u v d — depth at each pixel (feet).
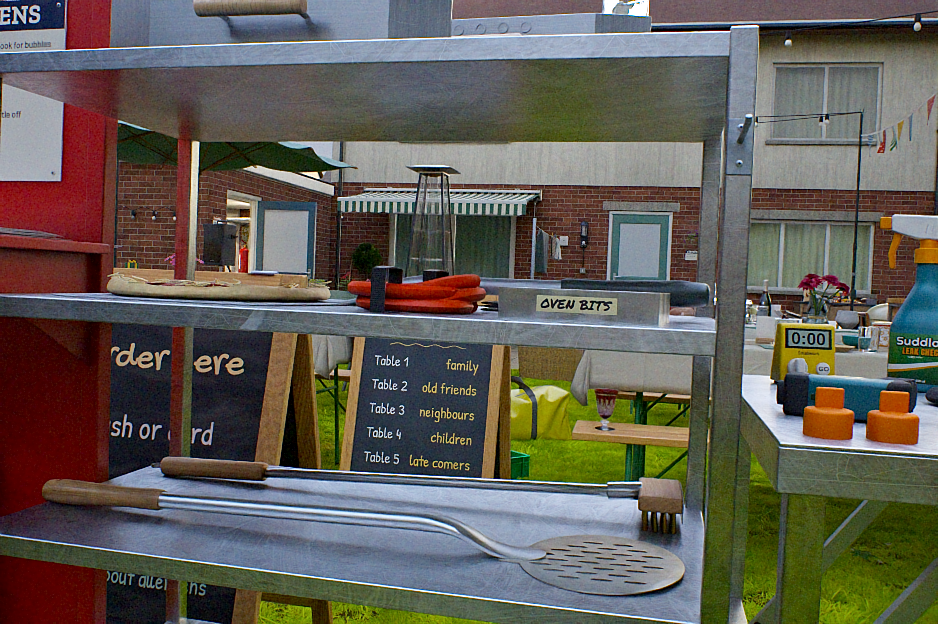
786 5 43.608
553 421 16.616
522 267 44.002
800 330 3.393
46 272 3.572
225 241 29.798
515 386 25.006
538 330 2.534
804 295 39.786
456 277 2.898
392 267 2.742
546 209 43.650
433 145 44.876
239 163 24.704
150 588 5.234
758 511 11.712
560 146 43.372
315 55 2.673
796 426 2.344
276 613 7.468
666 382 10.242
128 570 2.870
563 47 2.497
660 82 2.721
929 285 3.334
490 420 9.370
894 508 12.206
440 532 3.029
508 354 9.960
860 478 2.042
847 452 2.048
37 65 2.905
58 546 2.931
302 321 2.704
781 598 2.127
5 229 3.498
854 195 40.310
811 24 39.301
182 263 4.298
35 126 3.933
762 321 11.099
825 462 2.059
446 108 3.270
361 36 3.054
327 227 45.929
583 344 2.505
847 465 2.048
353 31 3.059
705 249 3.722
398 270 2.822
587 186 43.152
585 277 43.285
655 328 2.459
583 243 42.994
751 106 2.374
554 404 16.537
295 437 5.908
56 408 3.959
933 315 3.308
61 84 3.087
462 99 3.098
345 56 2.651
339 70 2.736
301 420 5.828
